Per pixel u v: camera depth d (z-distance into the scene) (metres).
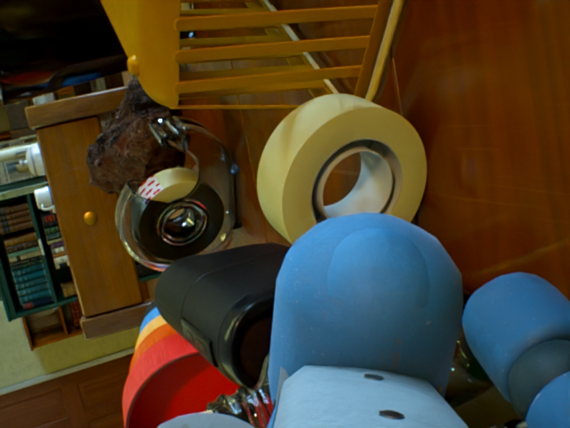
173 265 0.335
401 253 0.078
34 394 5.763
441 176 0.219
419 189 0.227
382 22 0.213
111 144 0.488
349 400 0.061
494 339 0.141
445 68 0.203
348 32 0.250
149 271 4.432
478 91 0.192
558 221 0.176
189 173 0.405
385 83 0.236
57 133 1.014
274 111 0.333
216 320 0.248
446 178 0.217
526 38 0.170
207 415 0.104
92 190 1.036
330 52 0.266
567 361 0.127
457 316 0.081
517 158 0.184
